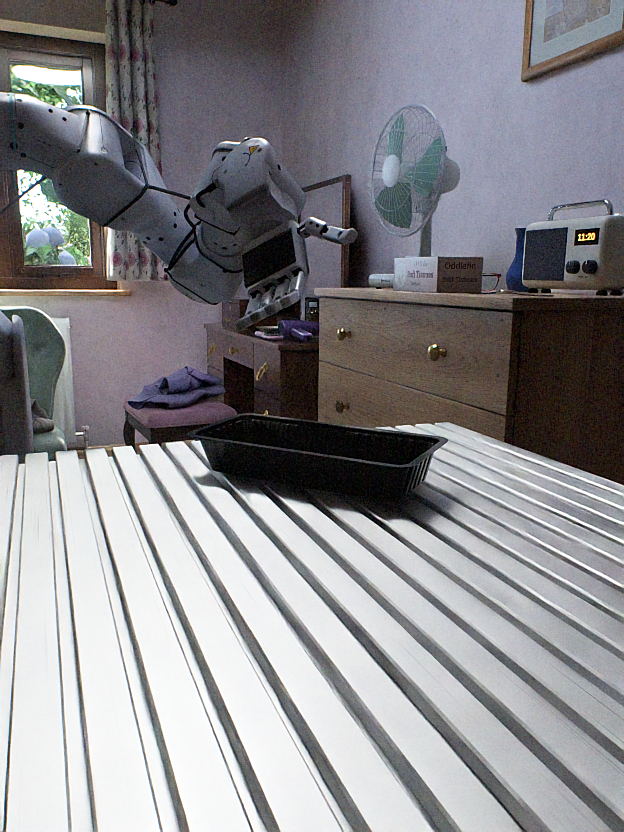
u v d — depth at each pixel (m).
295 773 0.305
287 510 0.661
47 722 0.338
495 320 1.245
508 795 0.299
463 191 2.102
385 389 1.653
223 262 1.102
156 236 1.159
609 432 1.335
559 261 1.473
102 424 3.441
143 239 1.169
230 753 0.335
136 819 0.278
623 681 0.378
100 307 3.331
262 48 3.380
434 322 1.433
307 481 0.706
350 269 2.870
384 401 1.661
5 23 3.005
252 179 0.860
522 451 0.878
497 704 0.360
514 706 0.355
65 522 0.609
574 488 0.727
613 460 1.353
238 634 0.446
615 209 1.570
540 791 0.296
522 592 0.496
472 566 0.526
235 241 1.053
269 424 0.828
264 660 0.398
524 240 1.683
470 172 2.064
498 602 0.469
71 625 0.455
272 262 0.835
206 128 3.354
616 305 1.265
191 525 0.605
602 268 1.373
